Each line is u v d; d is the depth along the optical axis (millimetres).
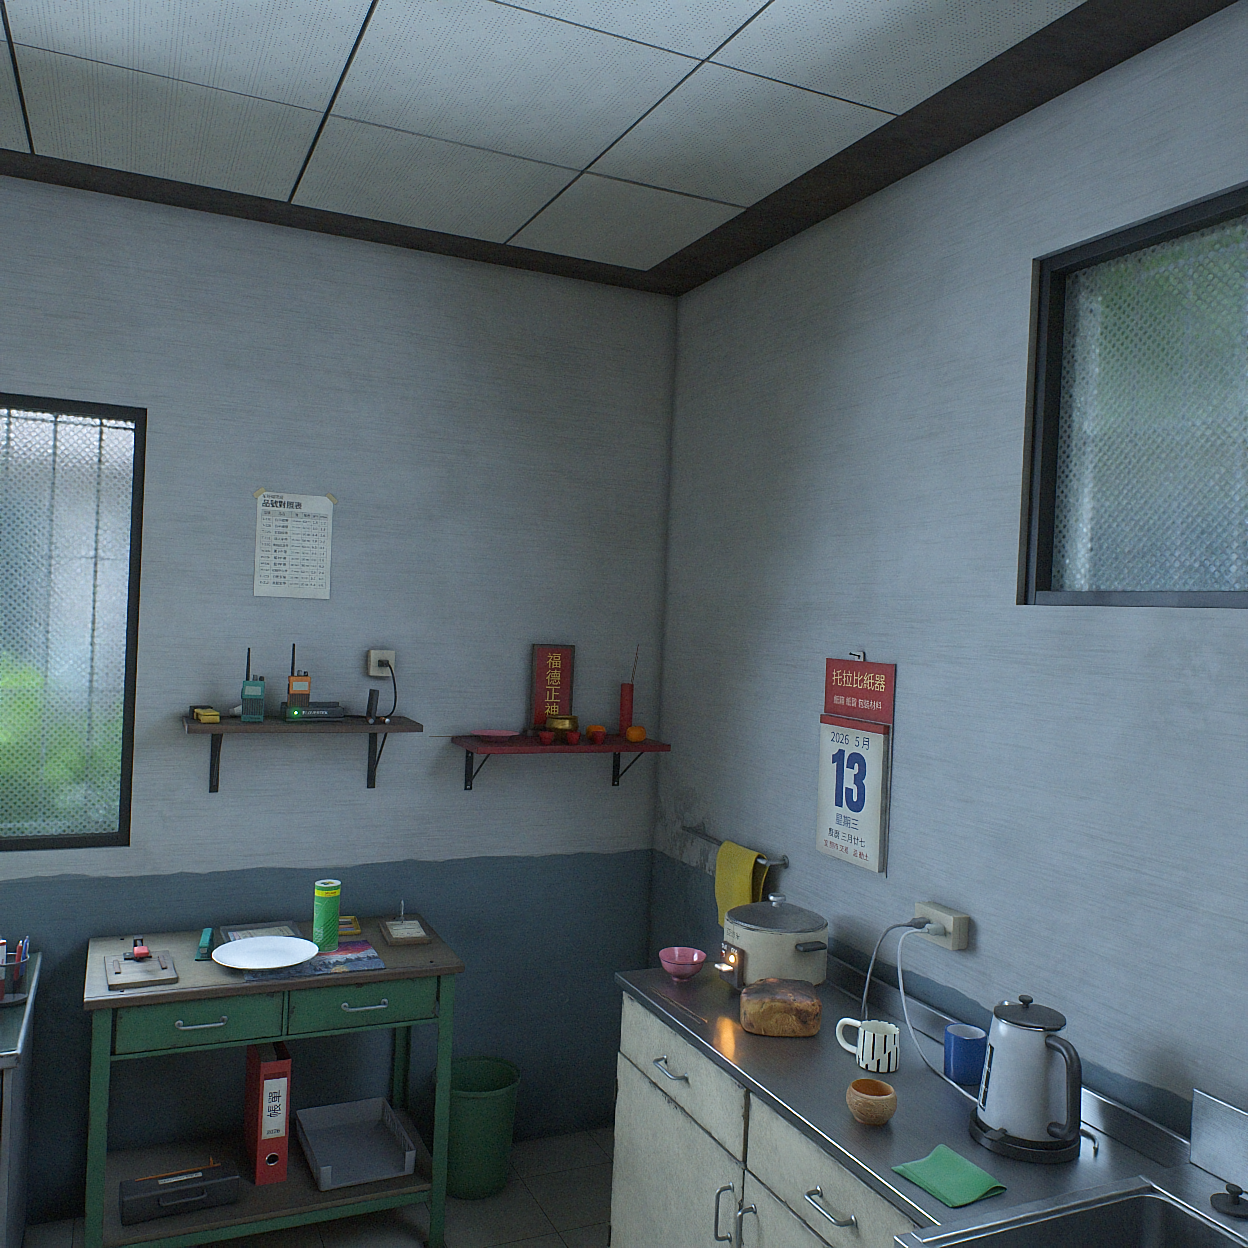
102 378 2931
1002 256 2284
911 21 1902
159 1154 2959
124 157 2653
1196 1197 1642
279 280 3113
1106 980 1980
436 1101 2869
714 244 3110
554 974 3521
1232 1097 1751
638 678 3618
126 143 2569
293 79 2212
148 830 3008
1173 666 1878
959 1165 1752
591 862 3565
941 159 2469
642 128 2370
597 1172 3317
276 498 3124
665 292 3594
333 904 2906
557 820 3511
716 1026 2350
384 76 2184
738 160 2514
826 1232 1884
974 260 2360
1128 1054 1932
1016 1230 1558
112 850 2972
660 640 3648
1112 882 1976
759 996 2313
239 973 2723
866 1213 1788
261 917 3138
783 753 2965
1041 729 2141
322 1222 2986
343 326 3191
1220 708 1795
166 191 2887
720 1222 2206
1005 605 2240
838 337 2804
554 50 2053
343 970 2770
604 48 2037
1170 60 1928
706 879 3323
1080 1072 1765
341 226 3097
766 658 3060
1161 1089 1869
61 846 2938
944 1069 2137
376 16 1961
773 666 3026
